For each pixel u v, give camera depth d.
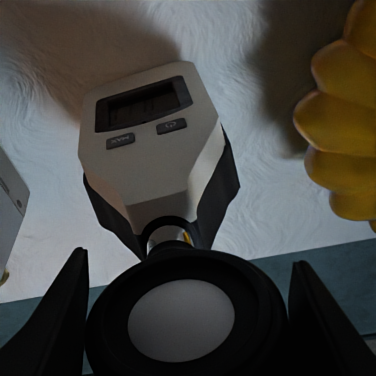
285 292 0.288
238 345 0.100
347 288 0.284
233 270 0.115
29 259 0.287
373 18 0.175
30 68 0.233
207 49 0.224
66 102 0.240
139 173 0.153
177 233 0.137
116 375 0.101
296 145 0.244
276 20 0.216
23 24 0.224
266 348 0.095
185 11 0.217
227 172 0.169
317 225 0.265
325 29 0.217
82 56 0.229
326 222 0.264
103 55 0.228
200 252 0.122
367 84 0.177
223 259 0.117
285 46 0.221
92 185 0.174
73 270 0.111
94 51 0.228
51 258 0.286
